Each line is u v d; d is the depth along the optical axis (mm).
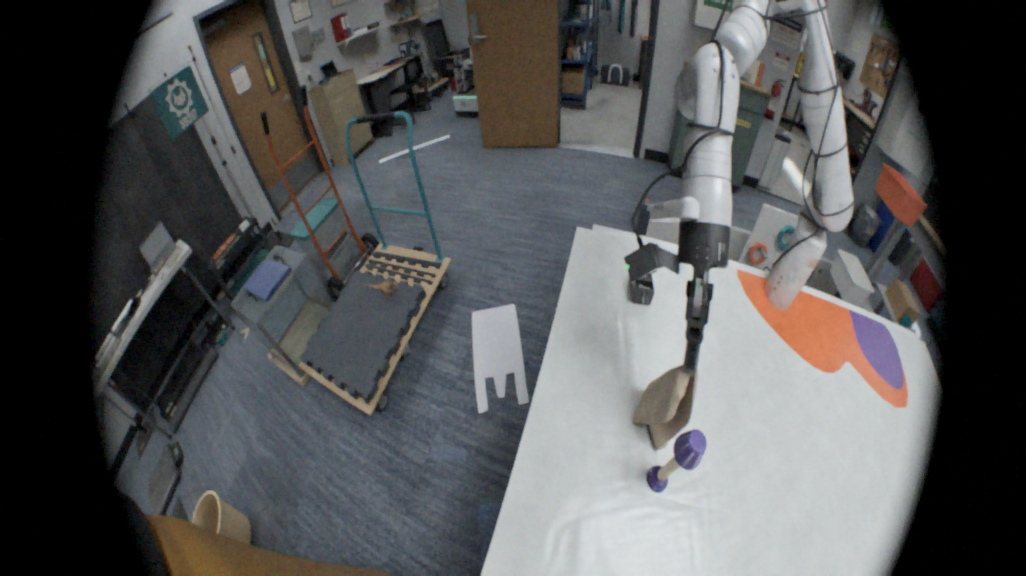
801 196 2248
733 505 378
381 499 1105
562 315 660
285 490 1099
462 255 2006
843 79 2513
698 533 368
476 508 1081
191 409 1344
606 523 405
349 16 2982
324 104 2810
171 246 1300
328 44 2823
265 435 1271
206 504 808
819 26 234
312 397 1418
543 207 2266
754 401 477
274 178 2734
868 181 1551
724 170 289
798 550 296
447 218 2299
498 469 1171
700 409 492
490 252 1997
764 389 487
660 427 448
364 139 3489
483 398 1365
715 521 372
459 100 3594
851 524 273
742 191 2291
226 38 1659
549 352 606
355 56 3304
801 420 427
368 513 1067
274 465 1171
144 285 1152
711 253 303
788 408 450
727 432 455
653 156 2623
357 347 1349
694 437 315
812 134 353
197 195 1607
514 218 2209
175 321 1524
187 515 904
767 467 398
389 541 1001
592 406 527
